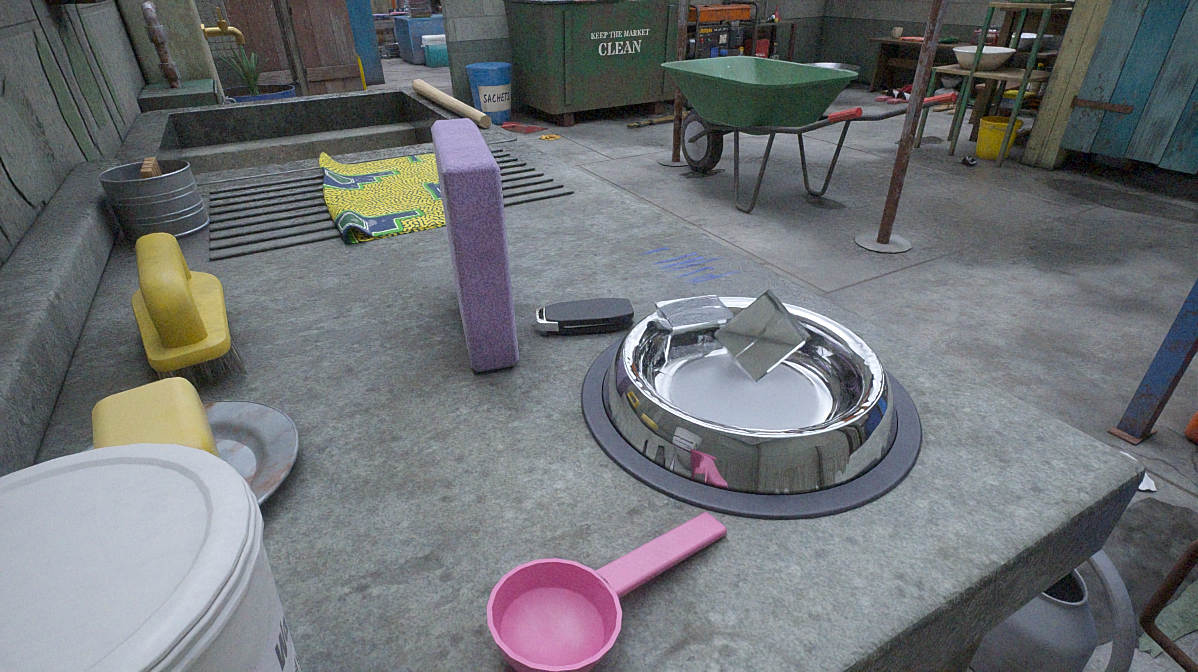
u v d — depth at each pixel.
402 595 0.286
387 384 0.433
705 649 0.260
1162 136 2.875
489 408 0.407
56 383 0.421
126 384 0.439
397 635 0.268
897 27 5.301
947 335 1.889
